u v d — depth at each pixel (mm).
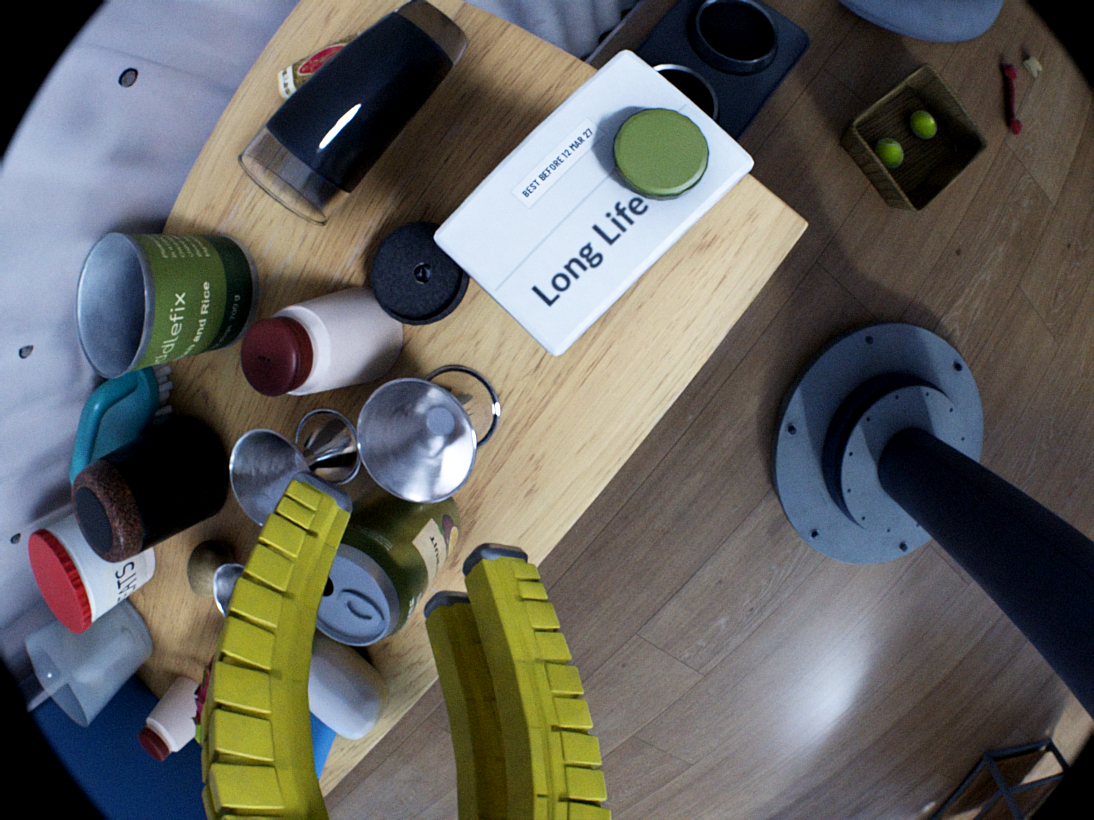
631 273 173
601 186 168
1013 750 1253
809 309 1073
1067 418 1031
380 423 294
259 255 347
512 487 362
